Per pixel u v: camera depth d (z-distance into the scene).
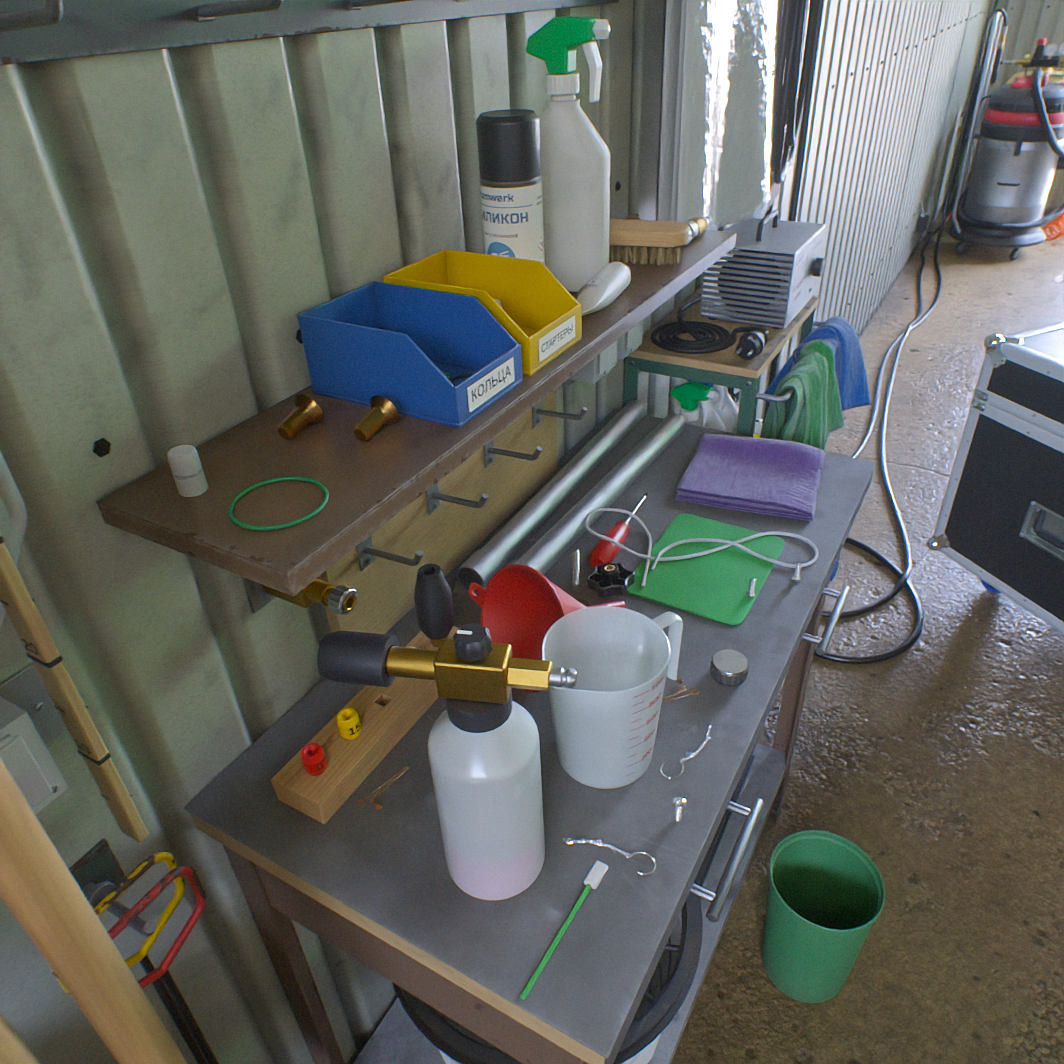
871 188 3.149
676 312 1.559
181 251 0.624
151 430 0.655
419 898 0.686
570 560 1.077
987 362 1.942
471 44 0.860
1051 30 5.086
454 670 0.567
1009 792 1.748
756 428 2.474
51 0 0.423
